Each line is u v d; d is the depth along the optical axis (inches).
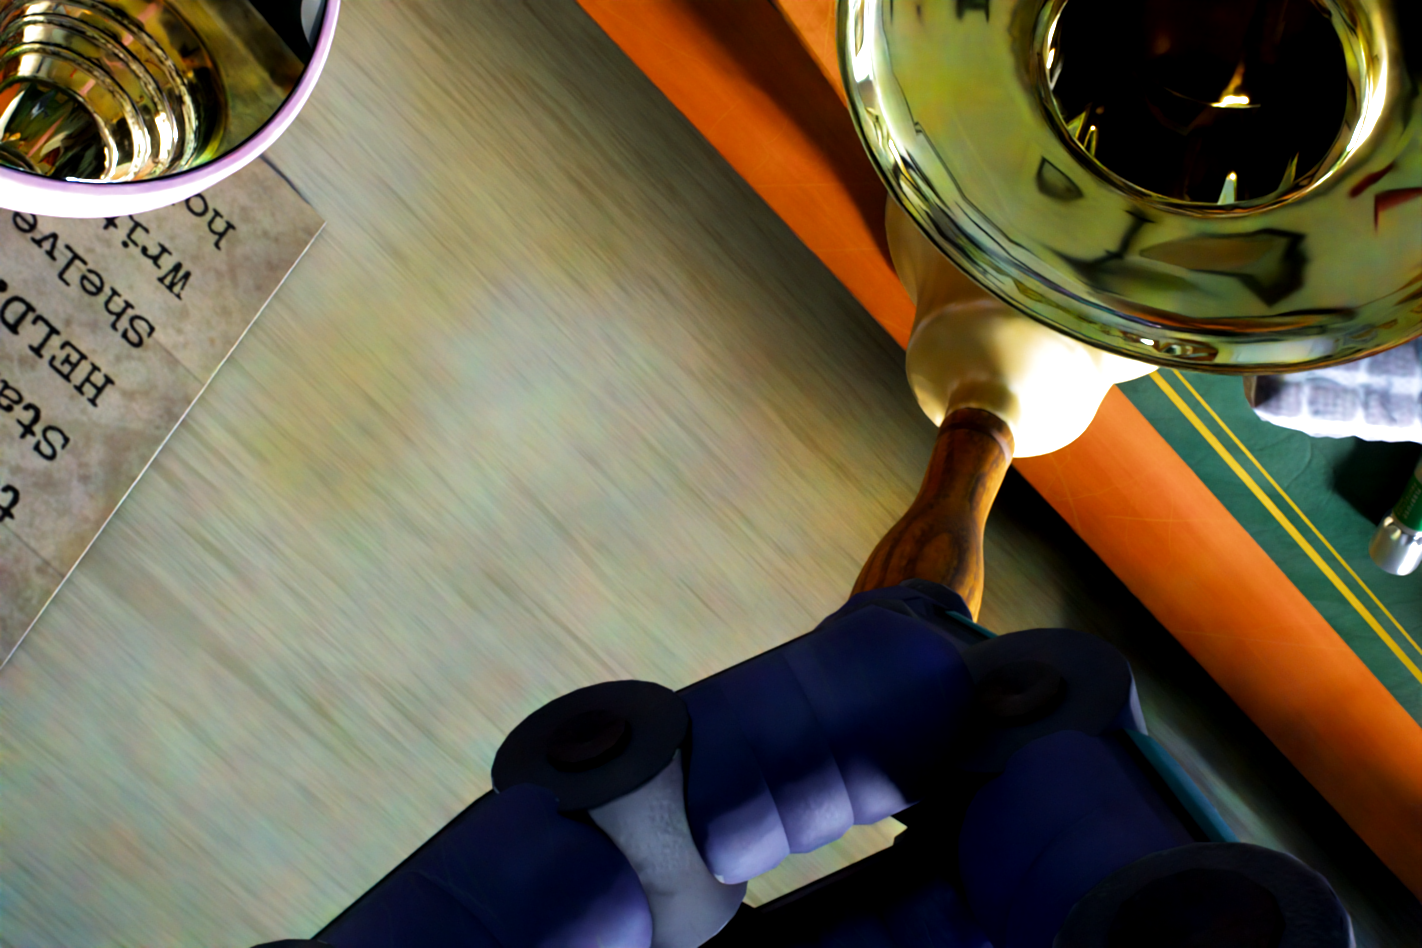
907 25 7.43
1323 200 7.42
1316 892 4.17
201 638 18.31
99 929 16.84
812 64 22.01
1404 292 7.45
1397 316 7.48
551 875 4.54
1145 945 4.15
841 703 4.75
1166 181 7.50
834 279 25.29
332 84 21.30
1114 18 7.84
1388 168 7.25
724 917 4.83
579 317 22.43
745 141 22.88
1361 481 23.14
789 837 4.79
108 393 18.42
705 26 22.12
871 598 5.45
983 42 7.43
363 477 19.98
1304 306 7.64
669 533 22.25
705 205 24.26
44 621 17.42
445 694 19.77
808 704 4.77
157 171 14.59
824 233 23.32
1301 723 25.70
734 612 22.47
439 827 19.24
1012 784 4.72
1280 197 7.31
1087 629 26.19
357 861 18.58
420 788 19.25
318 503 19.56
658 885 4.71
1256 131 7.64
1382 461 22.89
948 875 5.09
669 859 4.70
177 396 18.86
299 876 18.16
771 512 23.32
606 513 21.78
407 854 18.93
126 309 18.81
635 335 22.87
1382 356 18.44
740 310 24.06
